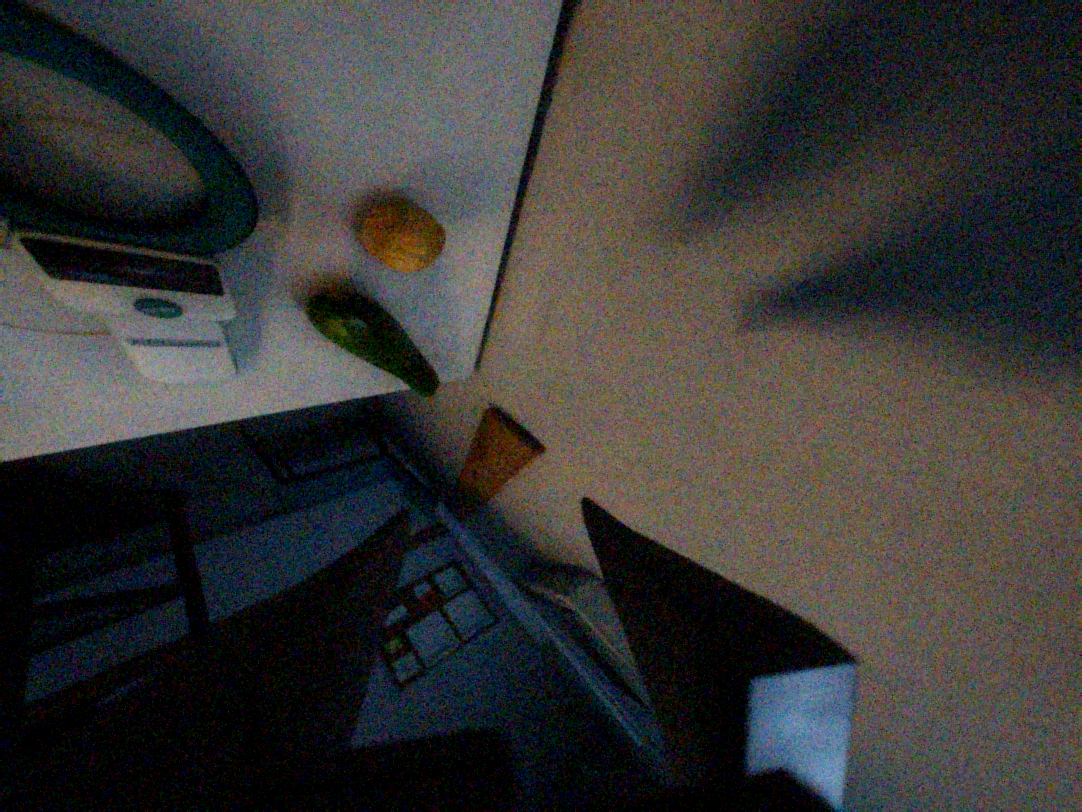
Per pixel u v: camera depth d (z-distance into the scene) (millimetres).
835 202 110
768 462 180
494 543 1075
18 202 102
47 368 166
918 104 89
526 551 771
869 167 101
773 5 98
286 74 112
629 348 210
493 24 123
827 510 169
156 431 243
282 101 117
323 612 62
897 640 179
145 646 1524
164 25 93
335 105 124
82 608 749
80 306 133
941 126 88
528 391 343
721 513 227
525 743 1535
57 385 177
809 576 200
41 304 141
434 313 260
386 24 111
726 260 143
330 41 109
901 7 84
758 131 115
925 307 108
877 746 234
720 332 162
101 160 111
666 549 82
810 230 118
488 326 333
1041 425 103
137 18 90
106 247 120
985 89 81
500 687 1680
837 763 51
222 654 52
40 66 91
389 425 1563
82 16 87
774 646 51
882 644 187
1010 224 88
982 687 158
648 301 182
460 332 301
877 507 151
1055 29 72
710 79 117
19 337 148
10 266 125
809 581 202
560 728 1603
